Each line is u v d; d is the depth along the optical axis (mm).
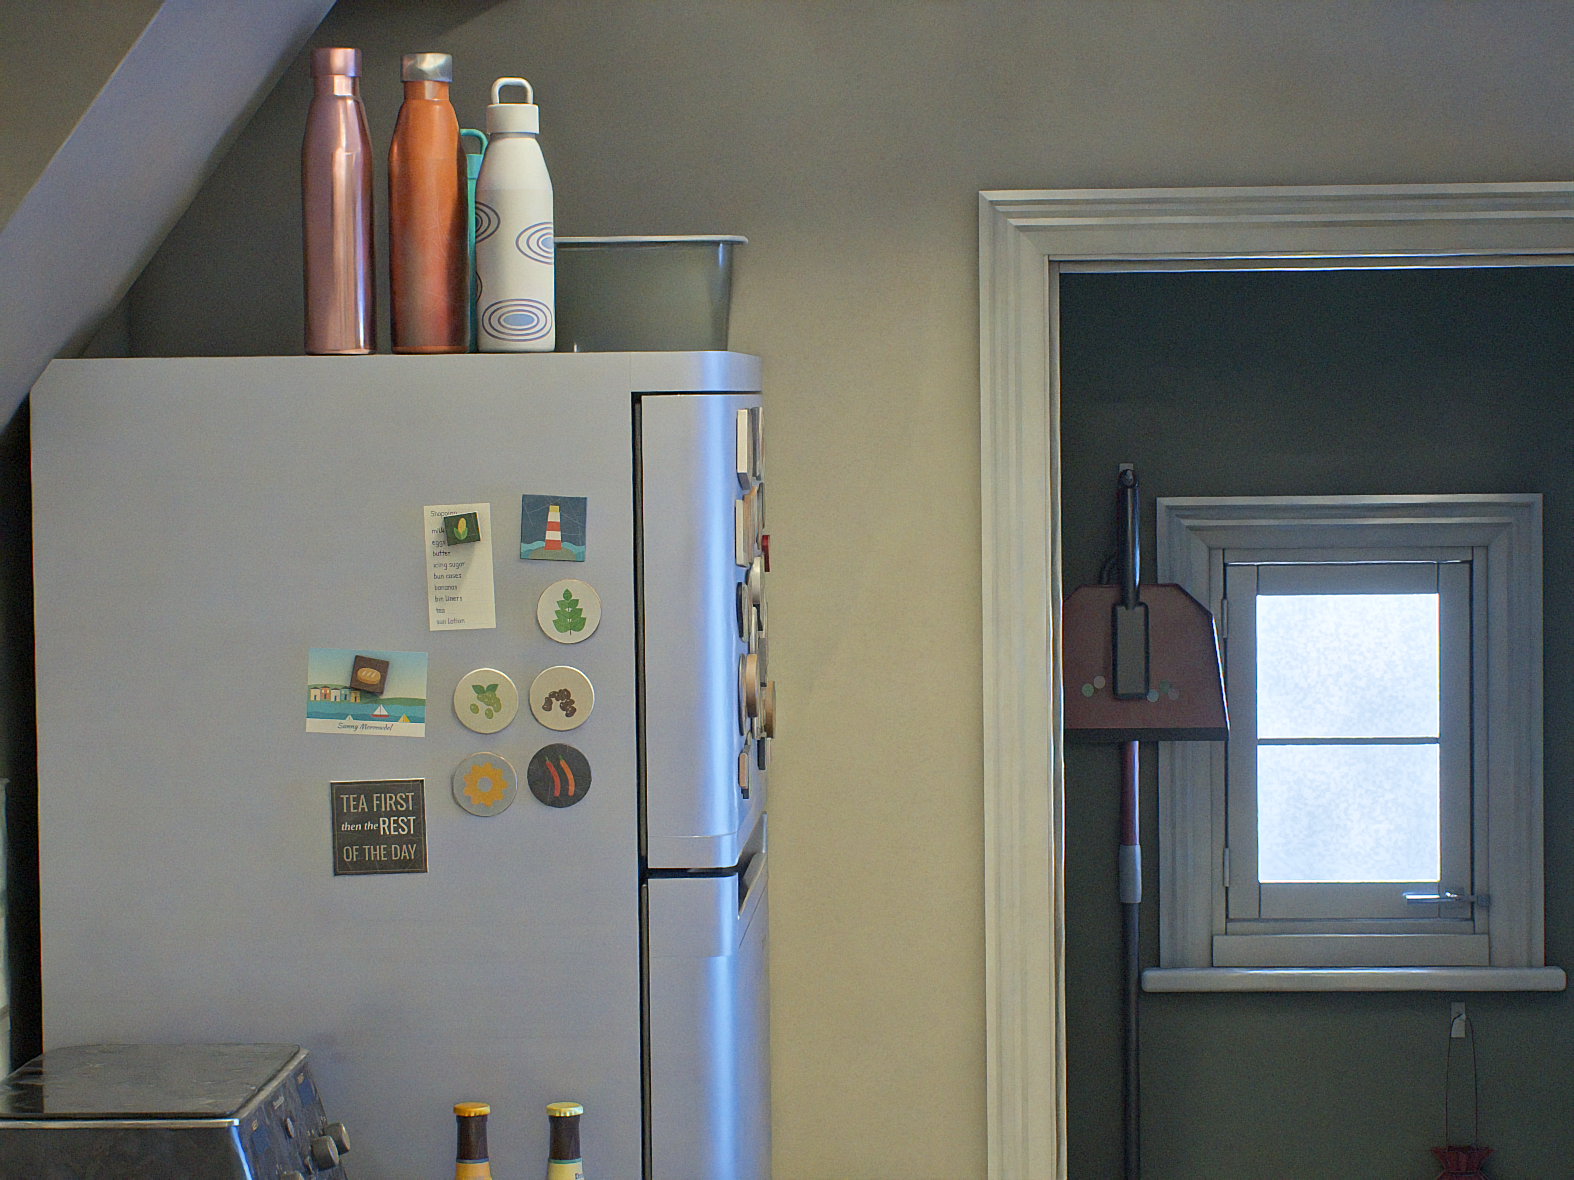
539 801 3618
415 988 3632
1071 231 4192
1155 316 5137
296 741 3627
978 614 4227
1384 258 4228
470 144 4230
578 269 4231
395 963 3632
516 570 3609
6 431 3649
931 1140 4258
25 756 3777
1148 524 5151
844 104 4208
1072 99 4196
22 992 3758
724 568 3617
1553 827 5143
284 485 3616
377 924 3631
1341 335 5126
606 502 3601
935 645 4231
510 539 3608
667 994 3622
